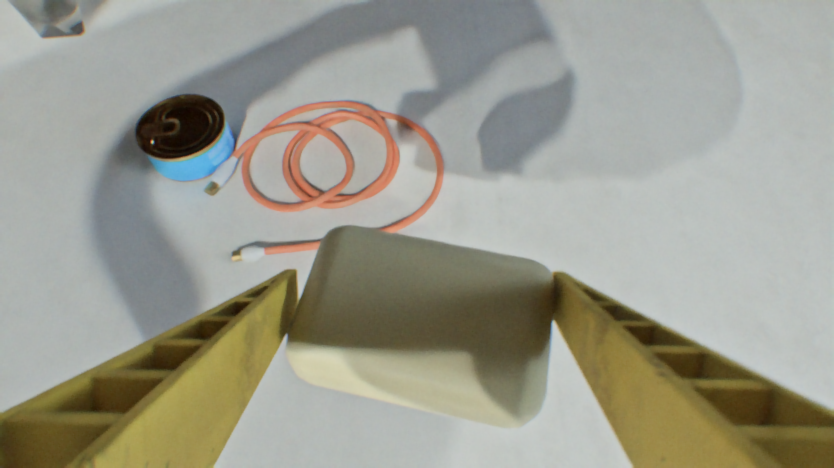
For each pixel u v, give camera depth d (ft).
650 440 0.321
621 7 2.093
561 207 1.589
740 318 1.394
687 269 1.473
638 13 2.072
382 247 0.546
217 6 2.129
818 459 0.243
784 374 1.314
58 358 1.360
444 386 0.477
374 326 0.501
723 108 1.796
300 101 1.839
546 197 1.609
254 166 1.688
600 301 0.455
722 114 1.782
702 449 0.261
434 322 0.502
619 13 2.073
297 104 1.832
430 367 0.481
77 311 1.429
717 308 1.410
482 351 0.486
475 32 2.023
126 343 1.379
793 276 1.457
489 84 1.872
